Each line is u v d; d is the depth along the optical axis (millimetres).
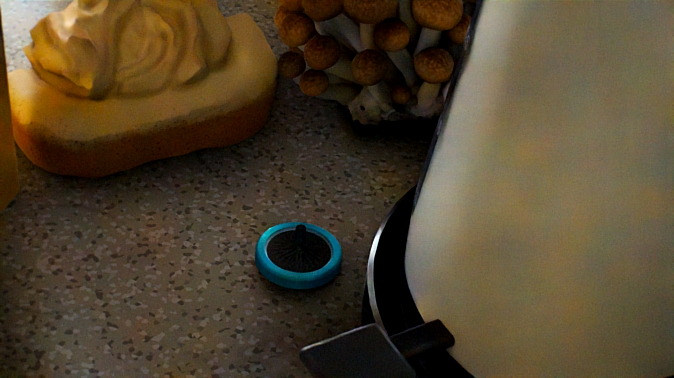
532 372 337
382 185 480
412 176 487
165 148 466
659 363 319
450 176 349
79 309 405
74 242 433
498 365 345
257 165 482
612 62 283
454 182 347
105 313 405
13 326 394
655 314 311
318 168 485
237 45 495
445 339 356
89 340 393
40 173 464
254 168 481
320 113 518
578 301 318
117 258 428
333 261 420
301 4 474
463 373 358
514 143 316
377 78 460
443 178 355
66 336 393
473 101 334
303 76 481
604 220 303
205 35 485
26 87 460
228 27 495
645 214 296
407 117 506
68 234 436
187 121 460
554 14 293
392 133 511
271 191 469
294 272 413
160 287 418
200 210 455
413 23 475
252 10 586
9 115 429
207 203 459
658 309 310
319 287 427
